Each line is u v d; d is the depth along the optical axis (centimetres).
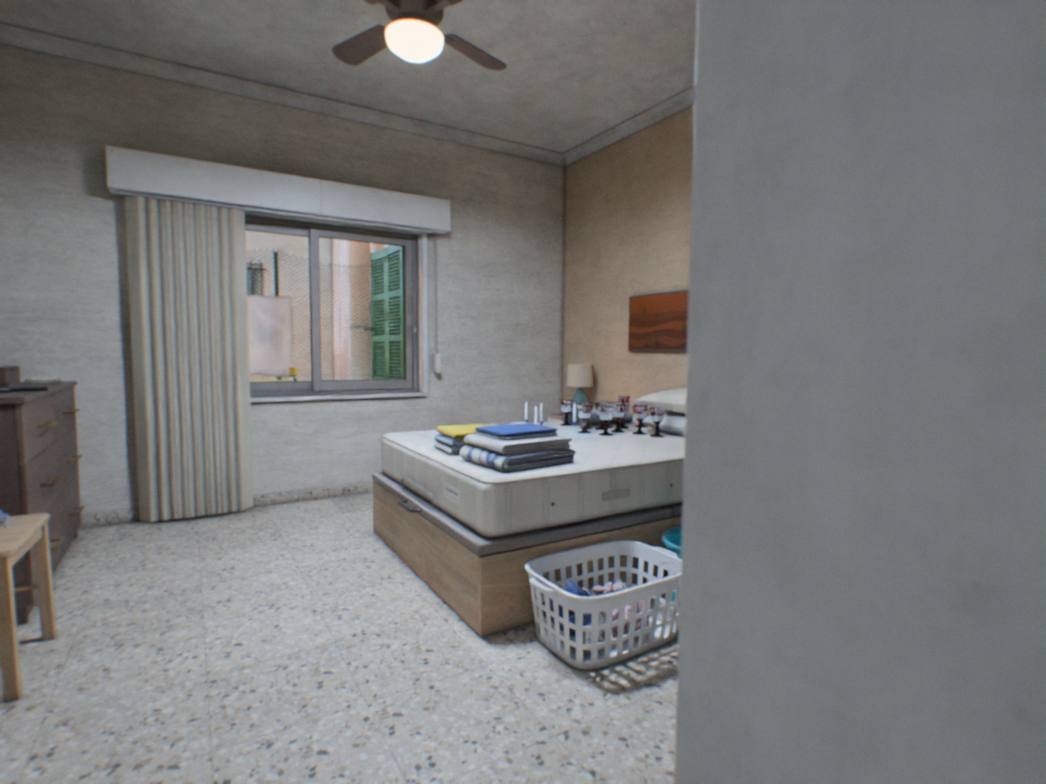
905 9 36.4
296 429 380.8
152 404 326.8
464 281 437.8
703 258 51.1
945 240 34.8
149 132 327.4
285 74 337.8
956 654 35.0
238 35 296.2
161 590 240.8
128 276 319.8
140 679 176.2
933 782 36.4
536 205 466.9
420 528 253.1
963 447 34.4
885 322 38.0
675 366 377.6
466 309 440.3
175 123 333.6
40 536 193.9
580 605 178.6
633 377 413.6
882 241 38.0
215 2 268.1
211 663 185.4
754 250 46.5
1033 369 31.4
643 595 188.6
